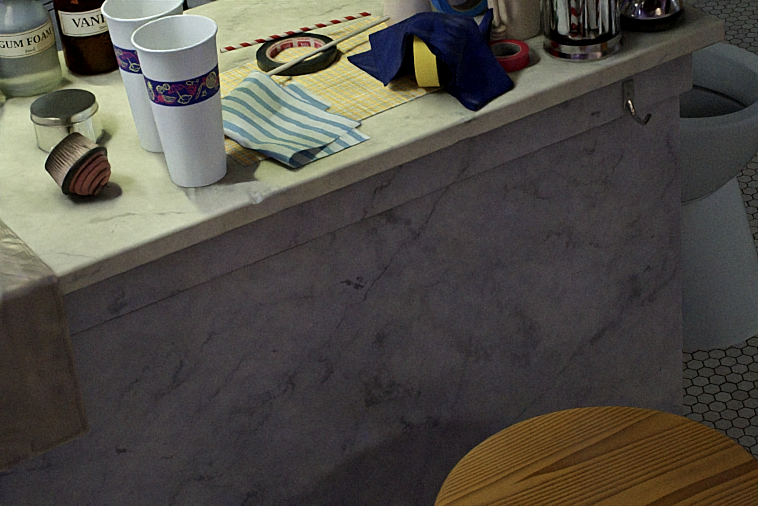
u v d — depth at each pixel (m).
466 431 2.216
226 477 2.034
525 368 2.227
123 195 1.883
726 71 3.145
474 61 2.001
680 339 2.365
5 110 2.093
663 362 2.365
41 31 2.086
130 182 1.907
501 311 2.164
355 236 1.993
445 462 2.218
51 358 1.786
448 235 2.068
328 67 2.104
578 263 2.202
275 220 1.909
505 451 1.861
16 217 1.865
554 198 2.135
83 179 1.860
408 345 2.104
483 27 2.080
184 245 1.824
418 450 2.184
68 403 1.818
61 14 2.117
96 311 1.833
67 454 1.901
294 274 1.968
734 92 3.137
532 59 2.071
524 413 2.259
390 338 2.084
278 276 1.957
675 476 1.799
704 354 3.153
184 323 1.914
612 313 2.273
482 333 2.162
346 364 2.063
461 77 1.985
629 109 2.118
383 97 2.021
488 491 1.807
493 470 1.836
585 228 2.184
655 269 2.283
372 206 1.973
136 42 1.832
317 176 1.881
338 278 2.005
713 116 3.203
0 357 1.753
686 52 2.099
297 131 1.963
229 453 2.022
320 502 2.130
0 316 1.734
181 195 1.871
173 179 1.892
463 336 2.147
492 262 2.123
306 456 2.088
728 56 3.134
